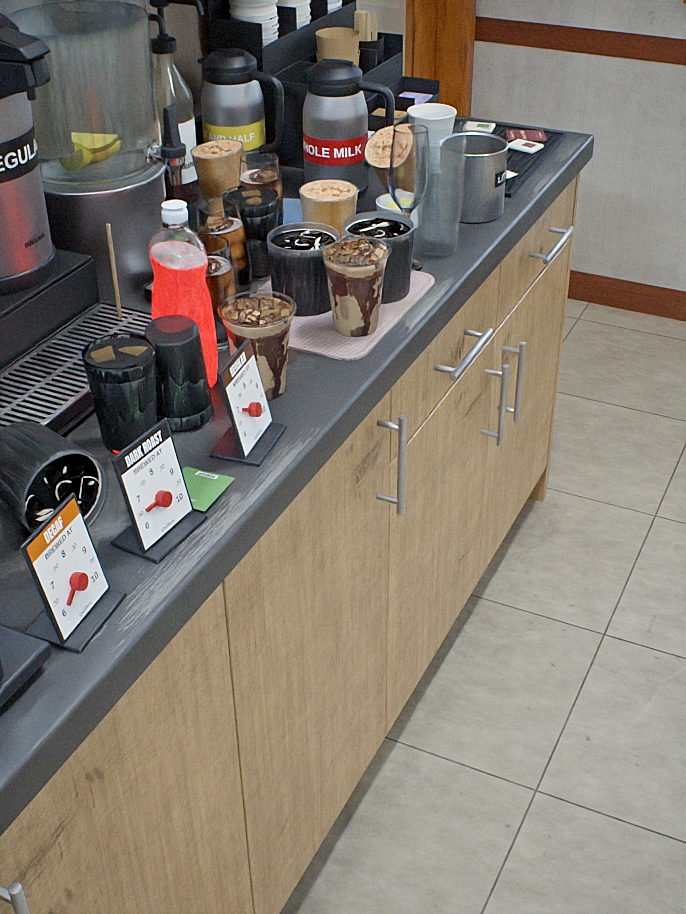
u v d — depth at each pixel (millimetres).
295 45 2175
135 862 1274
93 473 1244
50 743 1016
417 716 2240
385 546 1799
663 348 3439
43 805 1071
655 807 2048
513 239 1955
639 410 3153
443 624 2236
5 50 1342
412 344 1622
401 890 1916
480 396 2084
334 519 1573
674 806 2049
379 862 1963
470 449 2108
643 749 2160
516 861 1960
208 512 1279
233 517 1270
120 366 1299
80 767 1116
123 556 1217
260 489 1313
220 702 1378
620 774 2112
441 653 2383
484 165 1878
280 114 2006
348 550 1652
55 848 1109
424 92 2396
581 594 2528
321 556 1562
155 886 1336
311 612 1579
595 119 3380
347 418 1468
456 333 1866
